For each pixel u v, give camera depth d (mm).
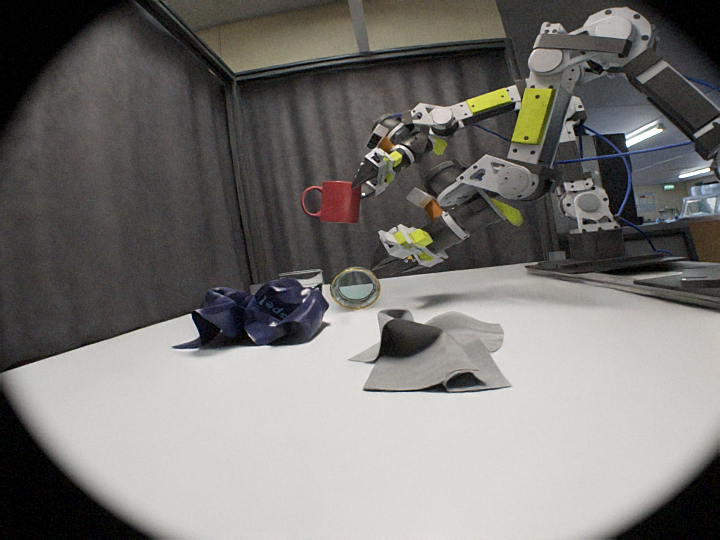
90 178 573
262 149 1198
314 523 112
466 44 1099
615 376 204
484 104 694
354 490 130
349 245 1188
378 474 140
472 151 1160
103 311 564
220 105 1146
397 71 1163
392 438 169
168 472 149
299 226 1203
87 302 532
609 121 3730
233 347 406
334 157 1181
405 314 326
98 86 589
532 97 421
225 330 408
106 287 580
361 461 151
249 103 1197
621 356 235
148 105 753
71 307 491
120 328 592
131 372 330
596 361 234
